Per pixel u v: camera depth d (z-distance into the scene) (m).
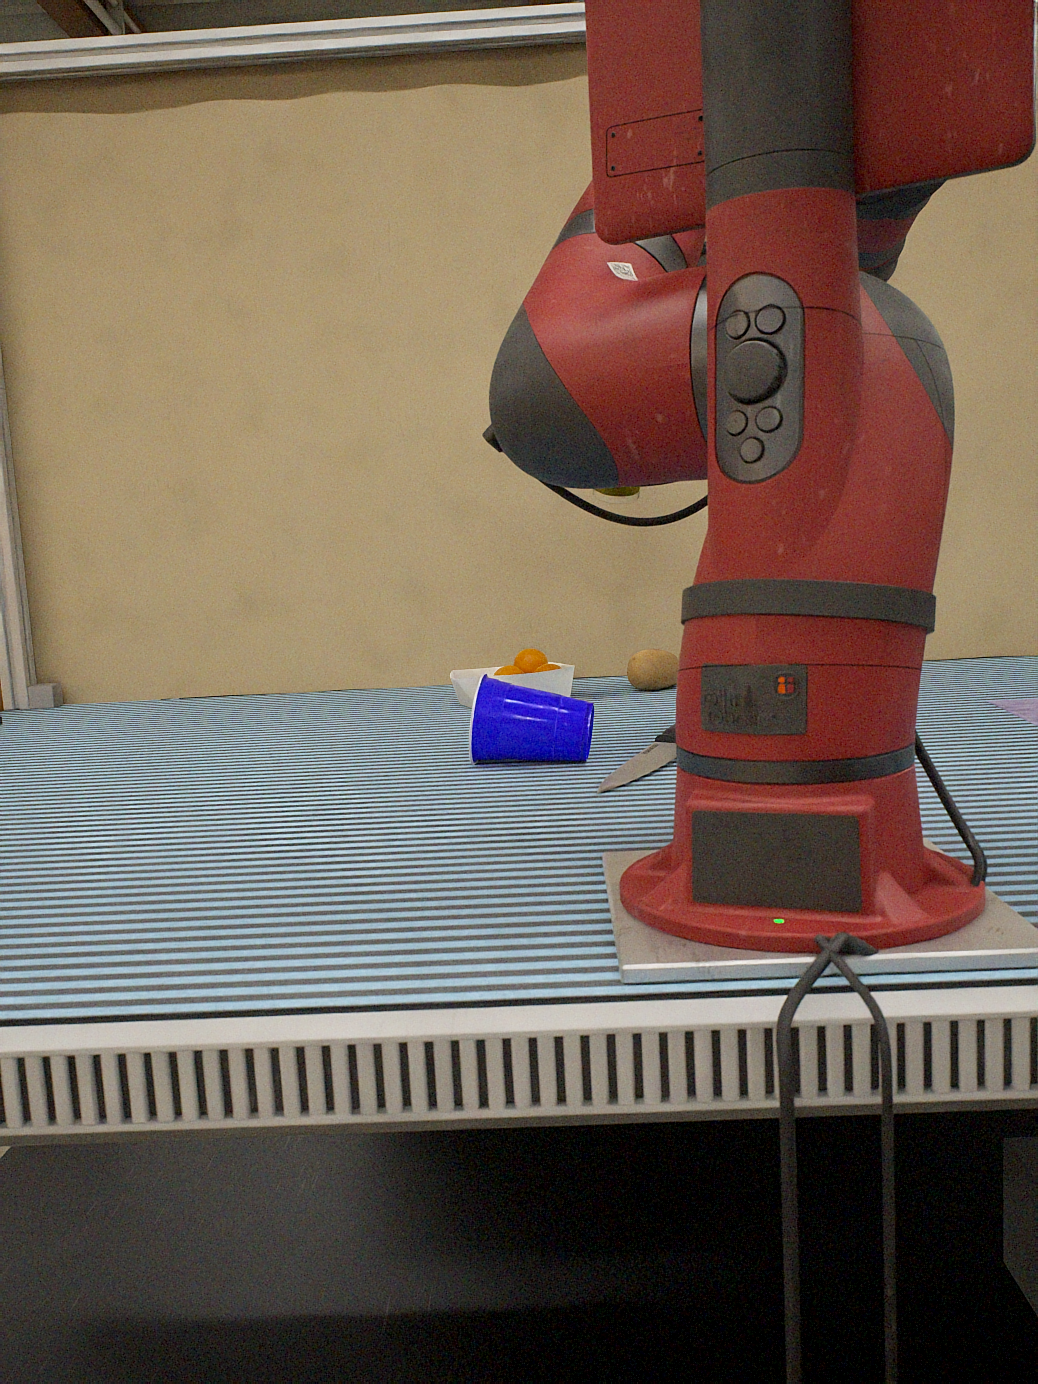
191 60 1.757
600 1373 1.258
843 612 0.637
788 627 0.642
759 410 0.643
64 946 0.730
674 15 0.703
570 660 1.908
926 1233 1.470
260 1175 1.692
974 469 1.848
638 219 0.735
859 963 0.613
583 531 1.877
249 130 1.807
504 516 1.869
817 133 0.631
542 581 1.890
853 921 0.635
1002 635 1.880
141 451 1.880
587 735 1.186
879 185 0.660
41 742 1.543
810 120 0.629
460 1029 0.583
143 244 1.840
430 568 1.888
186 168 1.821
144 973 0.676
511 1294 1.397
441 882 0.821
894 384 0.664
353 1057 0.587
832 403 0.640
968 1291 1.357
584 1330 1.327
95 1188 1.681
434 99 1.793
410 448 1.863
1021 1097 0.575
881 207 1.041
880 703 0.648
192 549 1.899
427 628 1.899
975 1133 1.699
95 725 1.670
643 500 1.857
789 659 0.642
